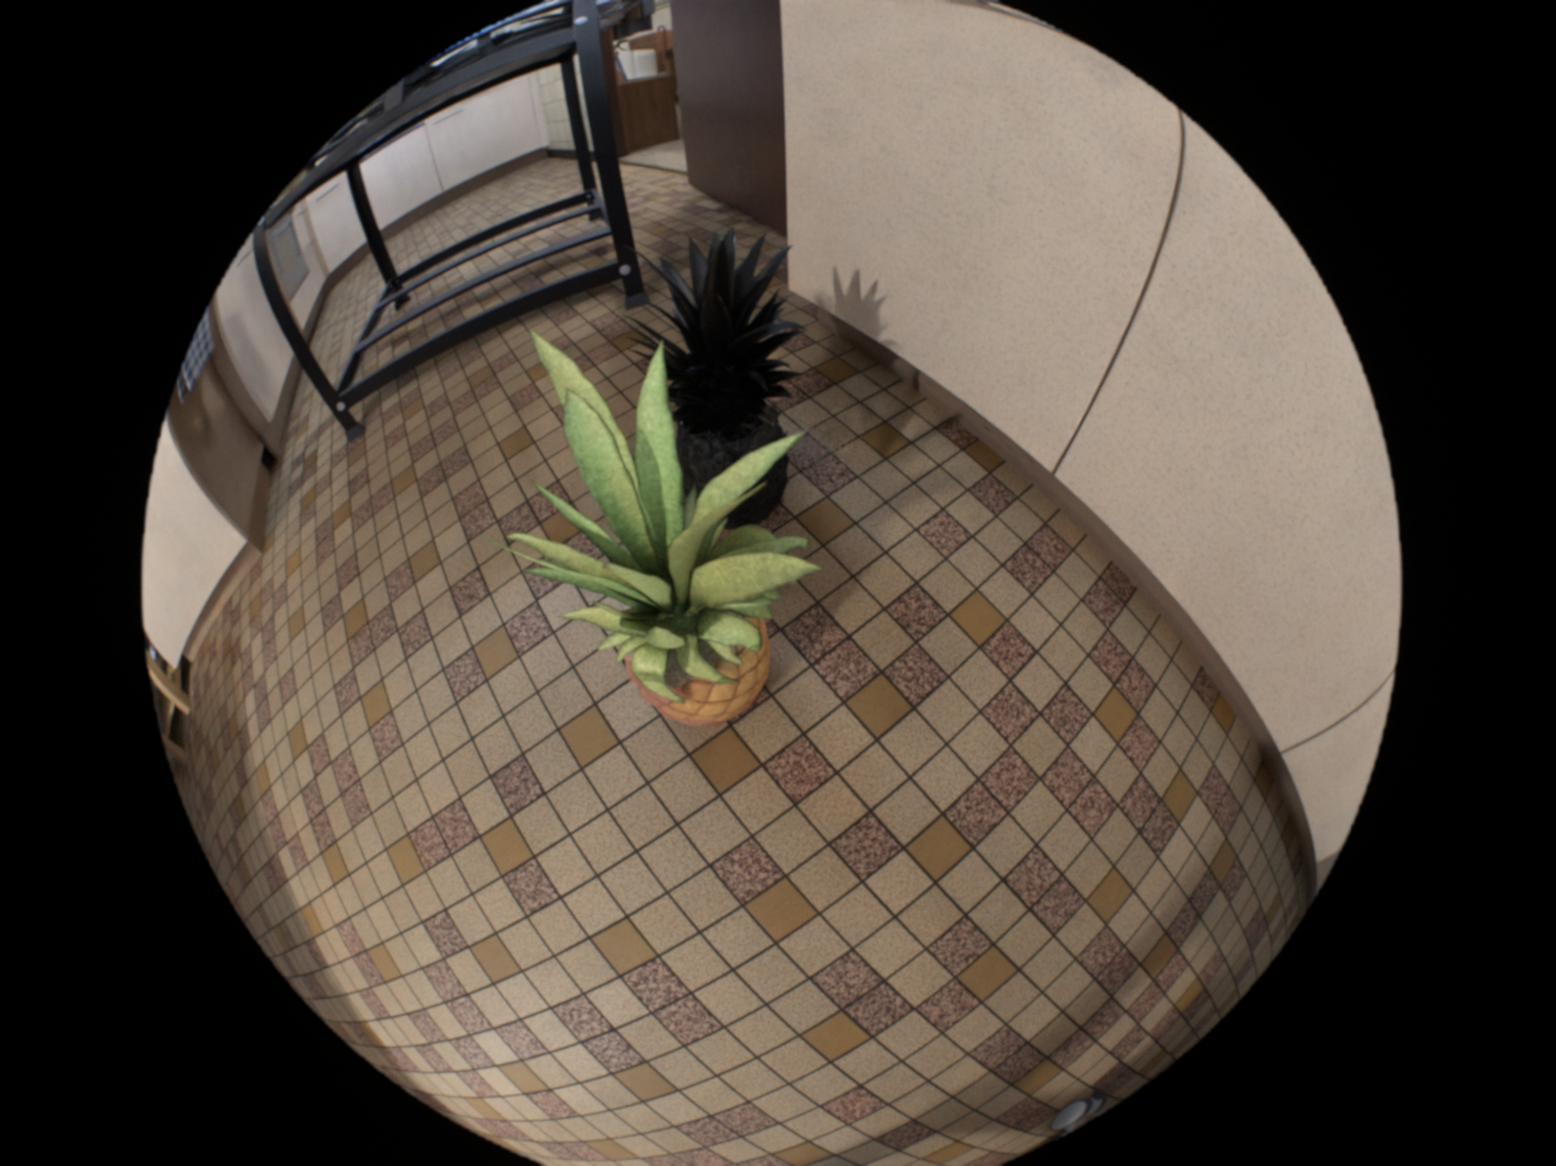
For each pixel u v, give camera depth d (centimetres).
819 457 66.5
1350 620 20.4
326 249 124.2
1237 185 10.7
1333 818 20.8
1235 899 32.8
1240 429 27.8
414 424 76.2
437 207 176.7
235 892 27.0
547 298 77.5
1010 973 35.9
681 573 31.5
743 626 36.5
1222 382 27.2
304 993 21.0
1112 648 52.3
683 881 43.0
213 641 55.2
